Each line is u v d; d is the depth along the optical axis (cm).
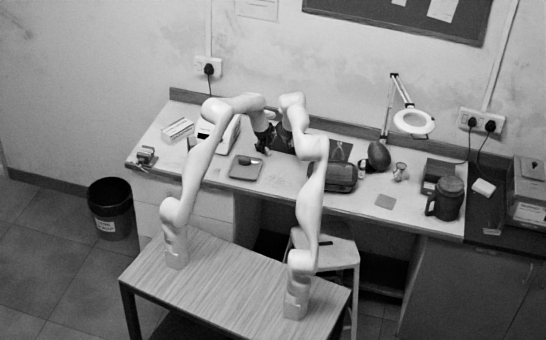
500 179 291.1
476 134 291.2
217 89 311.6
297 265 223.5
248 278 257.2
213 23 288.5
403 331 310.8
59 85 335.1
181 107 316.0
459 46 265.8
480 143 293.7
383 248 352.2
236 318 241.6
